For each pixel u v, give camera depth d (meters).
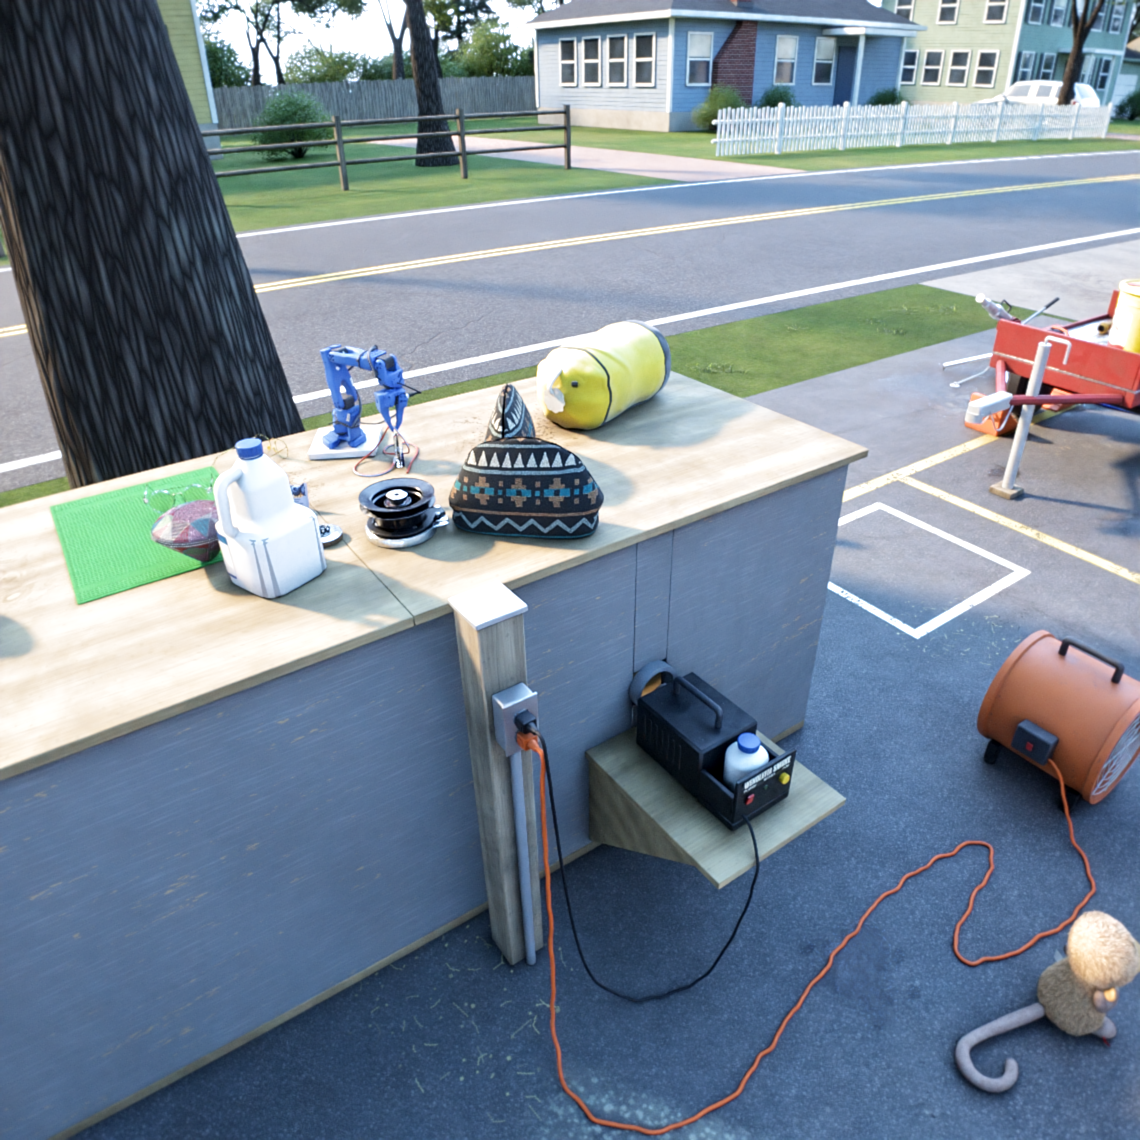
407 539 1.627
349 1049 1.687
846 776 2.336
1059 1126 1.520
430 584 1.520
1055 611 3.018
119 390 3.215
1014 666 2.223
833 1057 1.658
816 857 2.097
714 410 2.258
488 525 1.650
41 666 1.320
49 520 1.763
